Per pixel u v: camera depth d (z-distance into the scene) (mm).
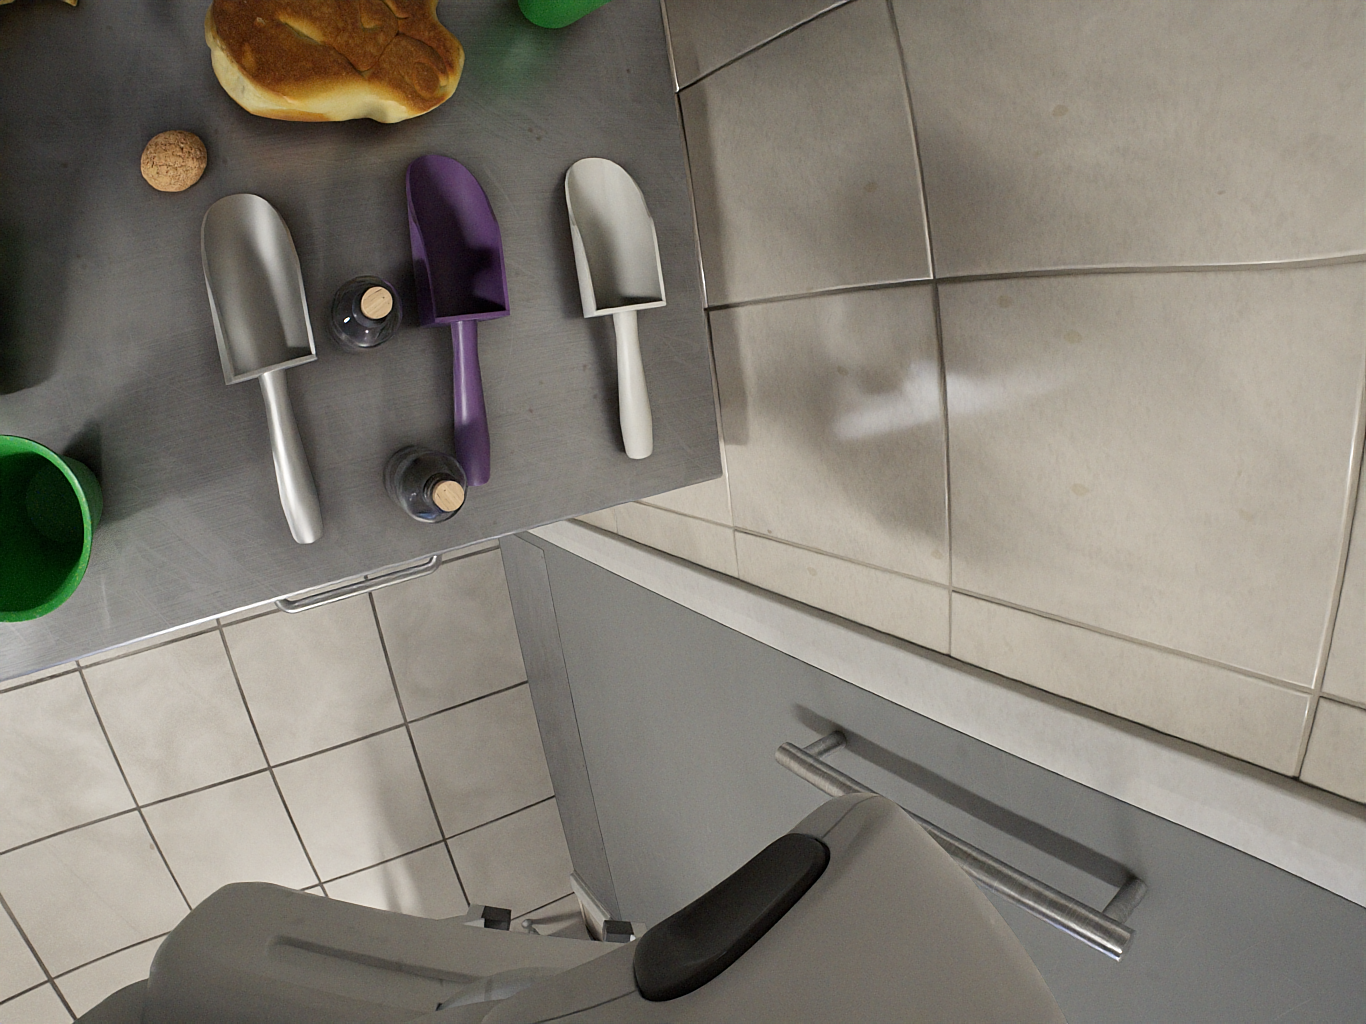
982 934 83
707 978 73
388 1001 122
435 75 355
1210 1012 329
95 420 325
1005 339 386
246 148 344
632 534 874
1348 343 223
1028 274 361
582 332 484
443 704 1401
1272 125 224
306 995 115
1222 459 286
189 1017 105
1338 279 220
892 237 436
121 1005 110
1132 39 259
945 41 348
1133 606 350
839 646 567
